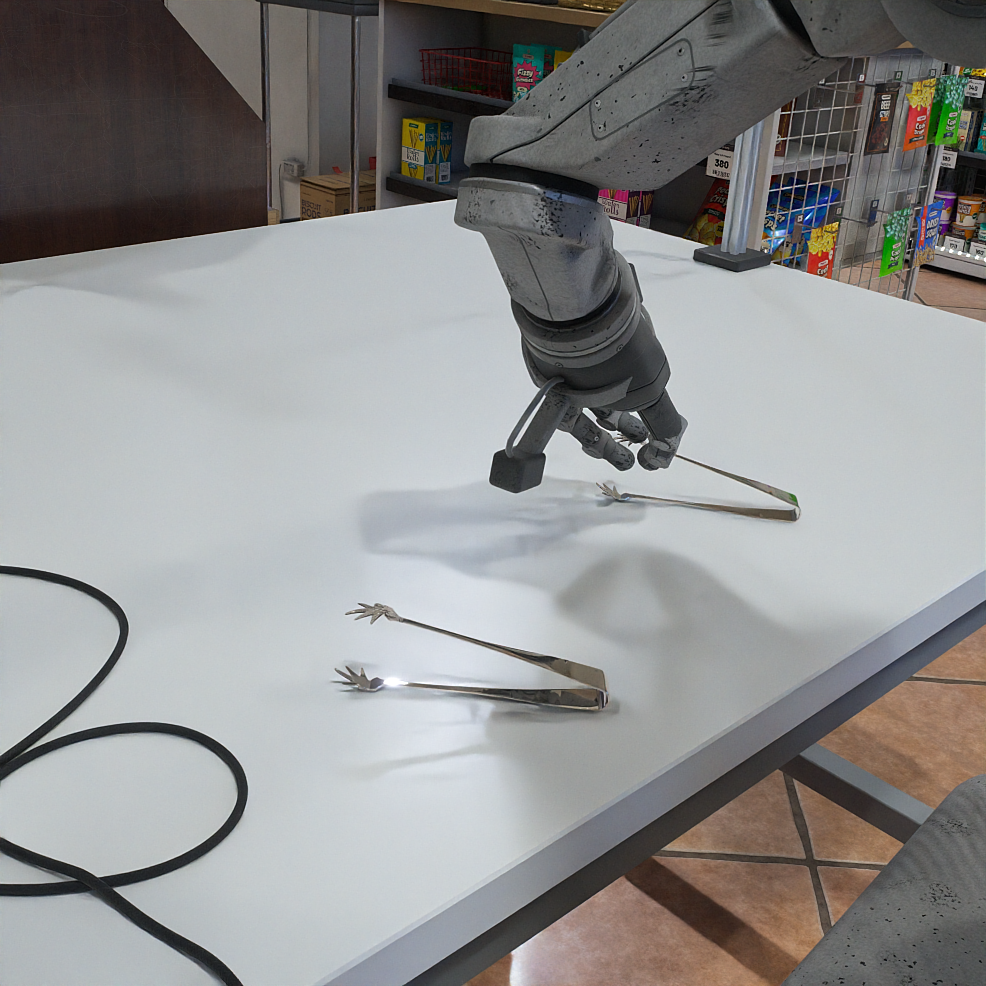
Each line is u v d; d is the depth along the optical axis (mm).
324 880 441
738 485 776
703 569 672
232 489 731
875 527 731
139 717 523
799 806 1649
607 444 696
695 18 416
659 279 1217
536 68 2863
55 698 532
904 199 2819
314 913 426
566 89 466
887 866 498
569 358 576
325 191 3526
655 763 514
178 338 976
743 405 907
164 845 453
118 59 1246
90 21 1212
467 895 440
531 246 510
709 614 628
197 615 600
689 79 417
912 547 710
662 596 642
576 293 533
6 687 537
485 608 621
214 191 1378
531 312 562
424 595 630
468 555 672
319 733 520
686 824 566
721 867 1531
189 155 1340
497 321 1061
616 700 554
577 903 520
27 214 1239
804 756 1391
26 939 408
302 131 3910
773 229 2505
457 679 562
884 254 2710
